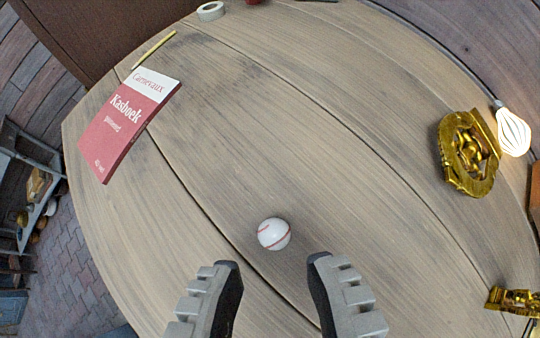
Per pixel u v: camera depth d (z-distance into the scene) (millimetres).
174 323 51
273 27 235
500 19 83
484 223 129
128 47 259
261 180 163
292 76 198
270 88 194
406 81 193
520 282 86
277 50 215
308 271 87
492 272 107
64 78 727
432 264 126
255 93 193
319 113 181
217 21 253
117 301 129
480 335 80
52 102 739
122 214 159
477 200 139
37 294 734
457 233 132
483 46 141
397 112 178
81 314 740
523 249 102
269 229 126
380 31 231
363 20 241
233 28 240
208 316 57
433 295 116
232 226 151
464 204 140
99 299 800
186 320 58
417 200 147
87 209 162
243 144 174
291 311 127
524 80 101
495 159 123
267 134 176
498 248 115
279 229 126
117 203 163
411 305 116
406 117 176
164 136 183
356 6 261
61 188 979
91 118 207
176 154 175
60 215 1005
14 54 298
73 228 968
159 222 155
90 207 163
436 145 163
